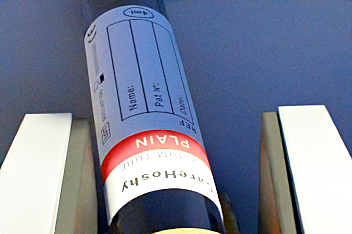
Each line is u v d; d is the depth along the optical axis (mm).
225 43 158
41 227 85
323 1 155
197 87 163
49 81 157
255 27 156
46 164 95
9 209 88
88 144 102
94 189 107
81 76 158
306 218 85
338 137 97
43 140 99
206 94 164
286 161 95
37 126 102
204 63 160
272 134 100
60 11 149
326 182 90
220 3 152
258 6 154
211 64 160
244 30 156
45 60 155
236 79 163
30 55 153
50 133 100
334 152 95
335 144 96
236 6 153
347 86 167
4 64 154
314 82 166
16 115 161
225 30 156
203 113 167
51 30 151
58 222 88
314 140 97
